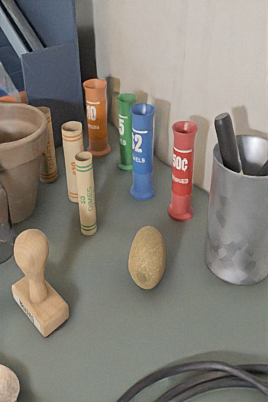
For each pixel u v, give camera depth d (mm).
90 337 352
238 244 375
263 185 344
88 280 405
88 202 440
